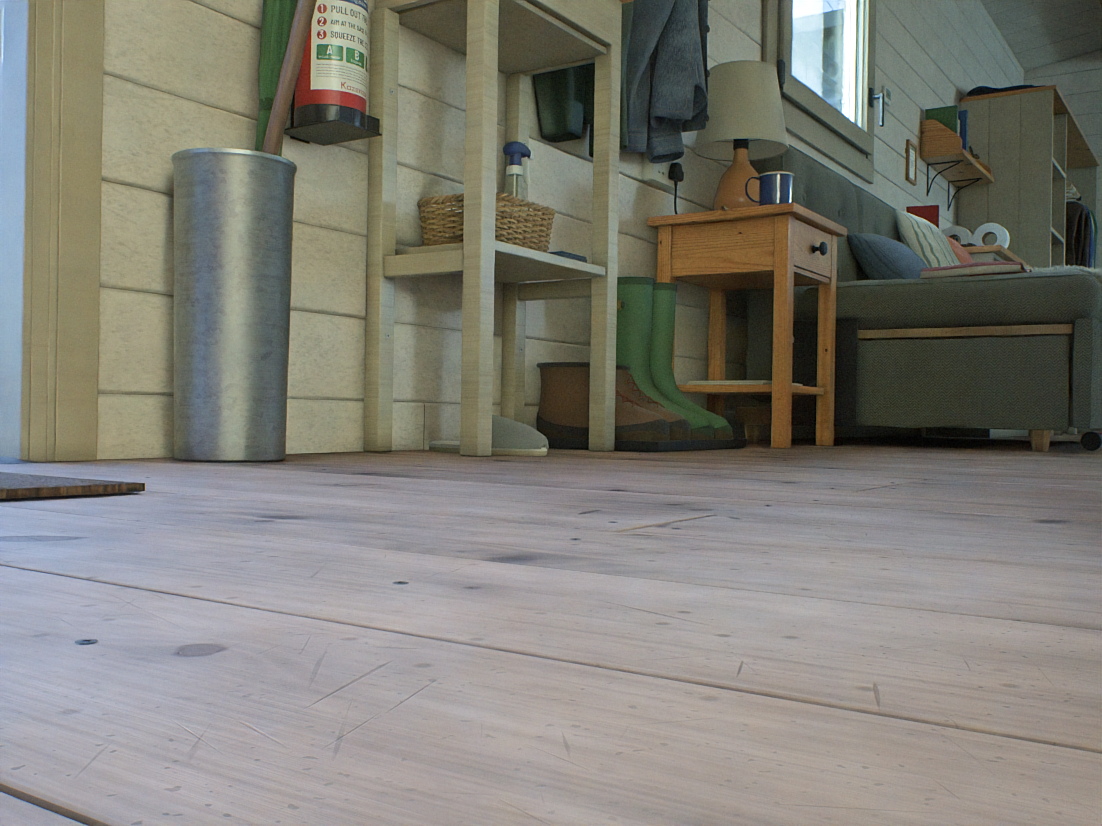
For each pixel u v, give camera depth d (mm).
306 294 1705
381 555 519
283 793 196
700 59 2508
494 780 205
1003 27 6305
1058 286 2464
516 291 2133
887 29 4403
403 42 1893
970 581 466
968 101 5468
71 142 1344
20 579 431
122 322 1428
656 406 2193
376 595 406
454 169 2018
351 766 212
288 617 361
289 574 455
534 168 2244
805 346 2797
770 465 1567
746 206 2652
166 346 1486
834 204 3141
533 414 2254
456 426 2034
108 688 267
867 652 321
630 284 2326
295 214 1683
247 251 1389
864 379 2730
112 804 189
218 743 225
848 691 275
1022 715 255
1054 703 266
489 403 1703
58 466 1235
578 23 1905
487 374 1698
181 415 1401
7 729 231
